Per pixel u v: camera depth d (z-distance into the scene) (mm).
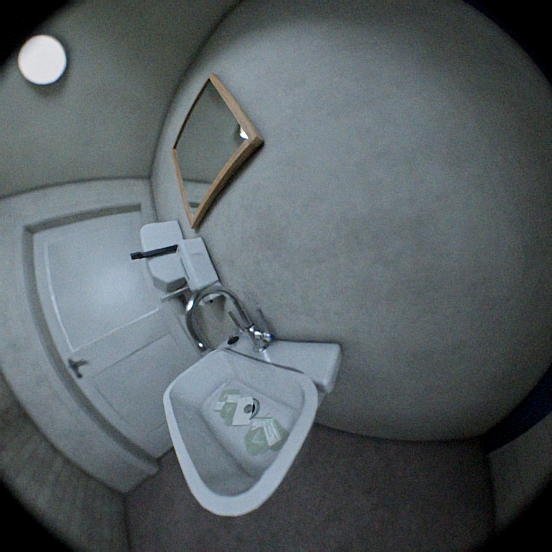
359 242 182
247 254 329
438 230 105
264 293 342
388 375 207
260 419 216
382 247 163
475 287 79
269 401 267
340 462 248
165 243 466
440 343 128
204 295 272
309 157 171
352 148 131
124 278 640
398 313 173
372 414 266
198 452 93
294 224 233
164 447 348
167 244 473
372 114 89
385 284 176
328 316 257
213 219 365
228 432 189
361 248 183
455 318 107
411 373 171
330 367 202
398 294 166
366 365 236
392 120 78
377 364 219
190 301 246
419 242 127
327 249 216
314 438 429
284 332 353
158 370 648
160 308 811
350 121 111
